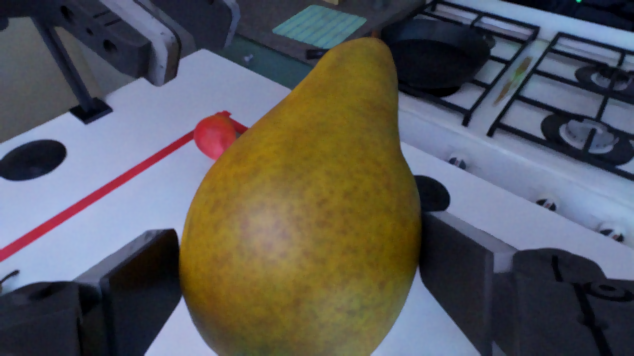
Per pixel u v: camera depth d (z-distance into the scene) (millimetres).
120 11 109
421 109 785
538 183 693
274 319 74
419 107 805
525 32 1048
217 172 90
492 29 1082
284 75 1062
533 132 750
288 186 79
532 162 677
